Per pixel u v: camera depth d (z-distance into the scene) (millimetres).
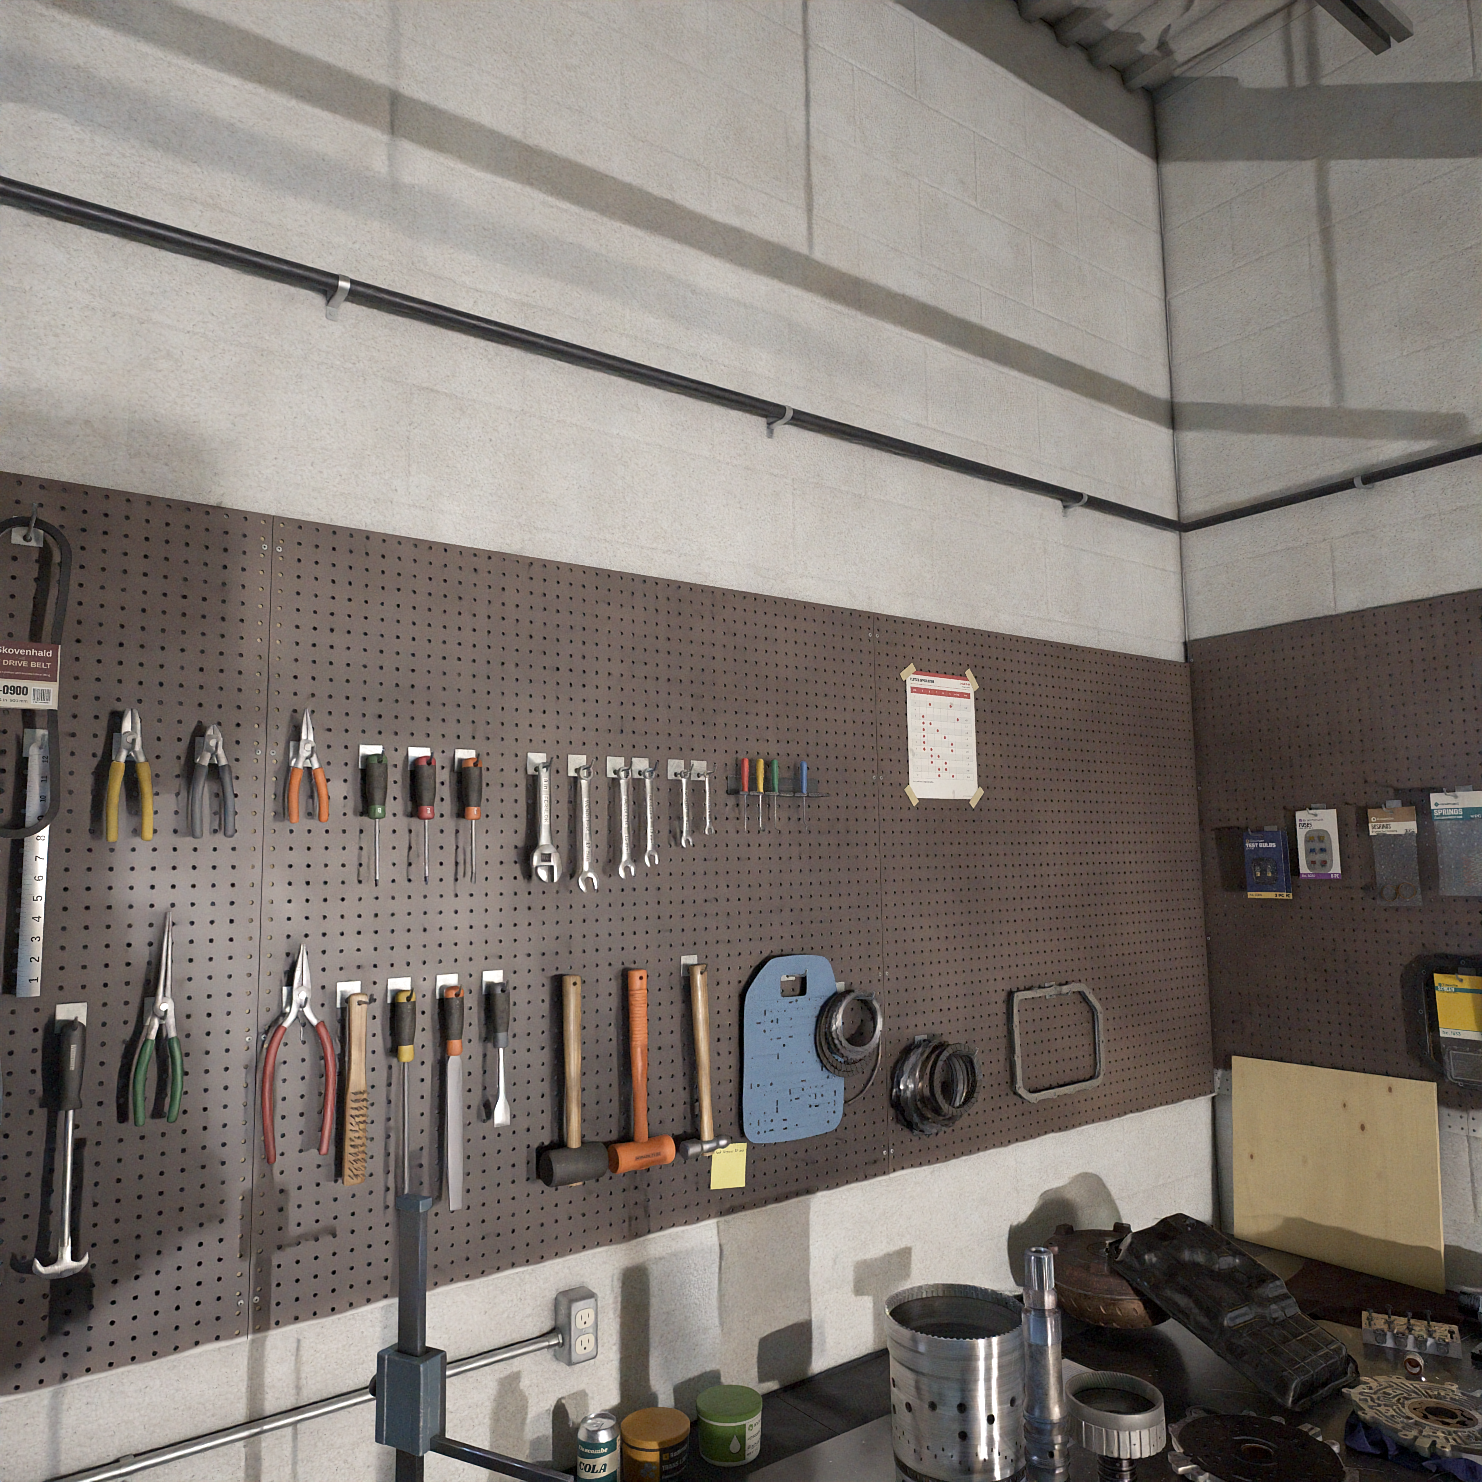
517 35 2021
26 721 1451
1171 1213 2846
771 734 2190
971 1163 2435
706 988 1993
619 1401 1882
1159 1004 2867
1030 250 2883
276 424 1698
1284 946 2868
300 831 1642
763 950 2128
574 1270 1856
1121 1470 1628
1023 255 2862
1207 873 3027
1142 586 3041
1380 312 2759
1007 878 2564
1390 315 2740
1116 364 3067
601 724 1964
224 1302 1523
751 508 2241
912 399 2558
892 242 2569
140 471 1579
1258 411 3001
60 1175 1426
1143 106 3281
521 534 1929
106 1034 1471
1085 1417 1620
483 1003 1785
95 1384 1444
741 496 2229
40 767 1430
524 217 1993
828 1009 2162
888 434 2500
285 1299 1570
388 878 1713
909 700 2427
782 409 2233
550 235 2021
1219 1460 1752
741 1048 2076
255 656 1628
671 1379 1944
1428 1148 2533
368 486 1775
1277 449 2953
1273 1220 2784
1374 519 2745
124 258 1593
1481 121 2599
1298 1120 2772
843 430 2332
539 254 2004
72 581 1498
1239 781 2968
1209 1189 2955
